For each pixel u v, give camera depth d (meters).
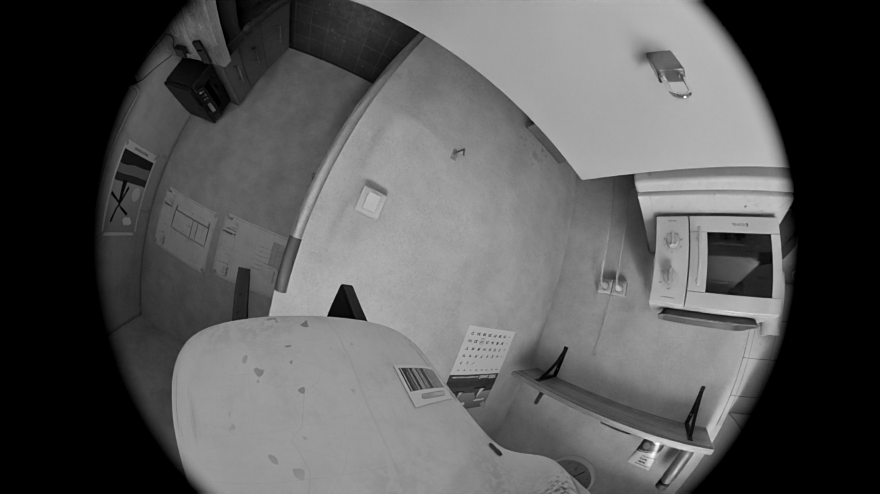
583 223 1.064
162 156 0.431
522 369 0.974
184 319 0.637
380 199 0.540
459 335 0.735
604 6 0.081
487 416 0.866
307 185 1.179
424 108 0.626
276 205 1.076
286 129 1.052
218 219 0.844
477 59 0.237
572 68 0.190
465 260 0.733
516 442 0.802
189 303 0.684
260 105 0.909
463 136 0.711
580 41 0.144
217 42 0.195
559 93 0.242
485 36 0.193
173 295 0.594
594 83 0.193
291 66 0.966
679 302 0.294
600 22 0.104
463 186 0.718
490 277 0.799
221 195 0.845
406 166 0.608
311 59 1.038
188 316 0.665
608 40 0.121
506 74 0.248
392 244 0.598
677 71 0.075
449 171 0.686
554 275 1.057
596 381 0.679
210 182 0.782
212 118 0.617
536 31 0.159
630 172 0.313
